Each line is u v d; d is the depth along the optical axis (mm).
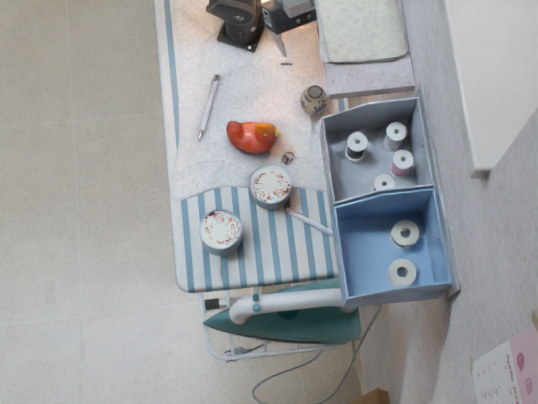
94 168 2620
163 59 1729
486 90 988
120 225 2565
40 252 2542
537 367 878
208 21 1753
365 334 1856
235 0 1594
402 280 1261
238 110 1694
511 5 1020
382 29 1318
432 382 1418
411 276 1263
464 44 1006
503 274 959
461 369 1206
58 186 2603
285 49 1733
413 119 1301
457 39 1008
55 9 2783
